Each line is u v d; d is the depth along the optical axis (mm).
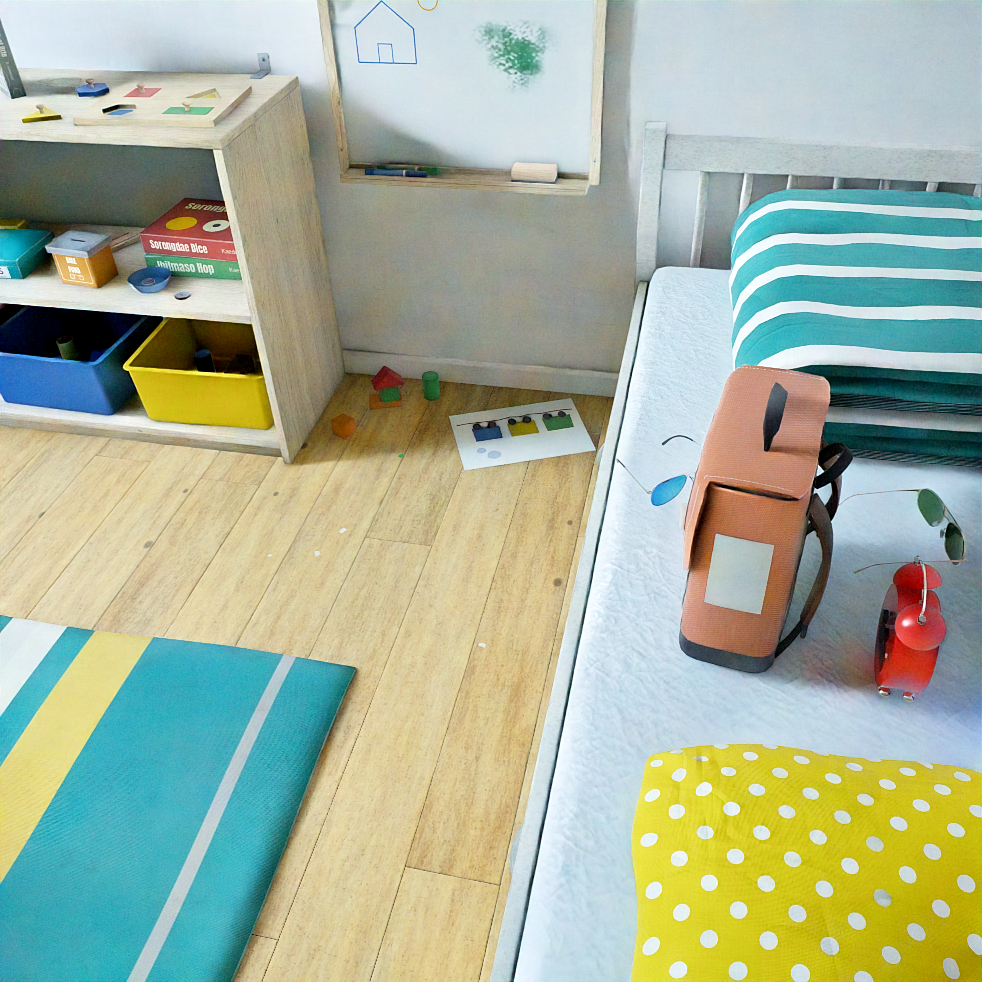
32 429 2236
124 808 1438
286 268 1959
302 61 1916
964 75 1672
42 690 1620
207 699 1592
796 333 1326
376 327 2287
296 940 1279
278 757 1498
